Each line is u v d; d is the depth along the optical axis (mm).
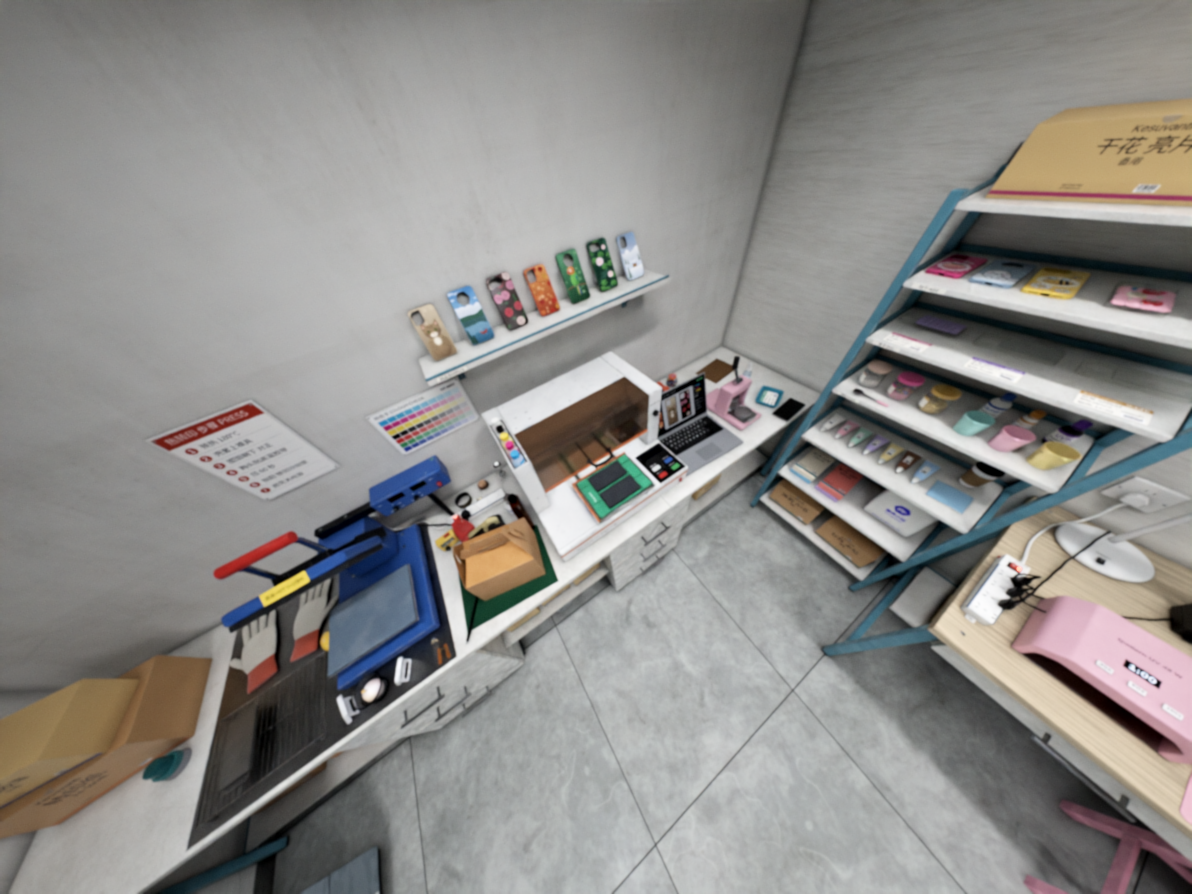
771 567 1602
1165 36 559
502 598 997
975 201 658
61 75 416
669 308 1361
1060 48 639
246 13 459
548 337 1103
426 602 976
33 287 498
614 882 1017
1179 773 595
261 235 596
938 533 1223
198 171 516
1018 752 1081
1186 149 489
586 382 1110
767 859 1005
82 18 402
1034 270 749
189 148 499
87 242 500
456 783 1225
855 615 1413
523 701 1371
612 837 1080
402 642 906
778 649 1369
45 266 493
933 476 1092
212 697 921
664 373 1651
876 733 1158
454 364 838
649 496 1094
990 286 729
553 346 1139
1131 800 624
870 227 1017
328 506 1030
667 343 1506
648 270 1106
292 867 1137
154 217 520
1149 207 526
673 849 1045
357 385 852
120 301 553
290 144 551
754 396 1471
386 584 972
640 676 1373
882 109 878
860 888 947
